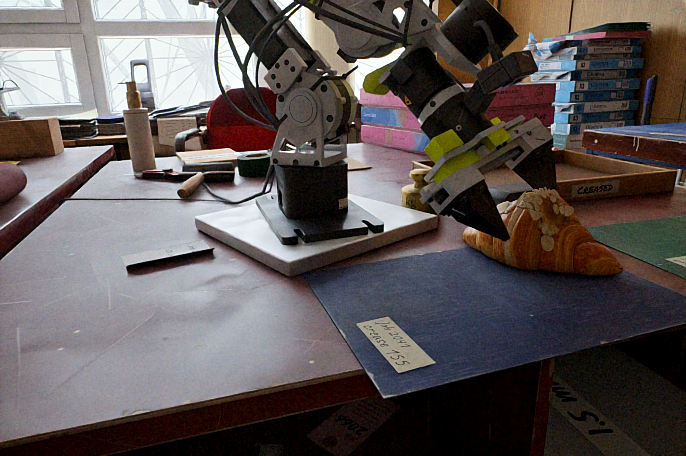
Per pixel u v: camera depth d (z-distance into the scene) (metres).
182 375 0.334
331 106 0.552
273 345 0.367
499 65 0.446
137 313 0.427
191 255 0.566
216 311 0.425
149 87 2.805
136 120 1.091
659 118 2.404
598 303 0.412
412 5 0.475
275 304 0.435
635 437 0.565
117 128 2.388
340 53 0.537
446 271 0.491
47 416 0.297
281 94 0.575
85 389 0.322
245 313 0.420
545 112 1.201
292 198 0.588
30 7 2.826
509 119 1.148
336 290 0.456
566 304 0.413
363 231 0.558
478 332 0.373
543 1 3.090
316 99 0.550
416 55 0.506
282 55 0.552
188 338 0.382
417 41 0.499
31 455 0.282
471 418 0.545
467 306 0.415
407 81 0.508
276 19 0.454
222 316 0.416
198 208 0.778
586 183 0.736
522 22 3.307
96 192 0.922
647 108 2.225
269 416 0.321
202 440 0.674
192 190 0.859
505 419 0.476
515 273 0.480
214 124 2.301
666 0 2.296
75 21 2.892
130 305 0.443
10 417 0.297
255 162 0.999
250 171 1.006
